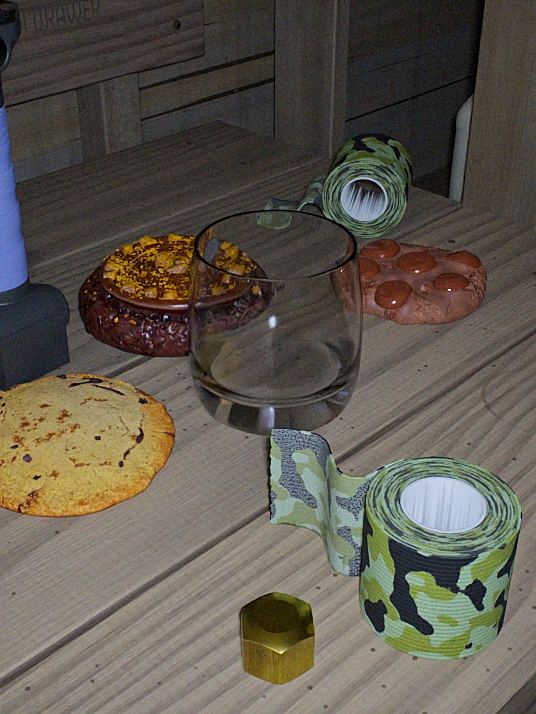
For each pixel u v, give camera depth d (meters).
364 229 0.655
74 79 0.736
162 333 0.522
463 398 0.499
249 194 0.722
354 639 0.365
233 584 0.389
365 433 0.475
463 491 0.364
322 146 0.887
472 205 0.792
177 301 0.525
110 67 0.755
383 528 0.343
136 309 0.532
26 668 0.359
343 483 0.370
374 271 0.583
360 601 0.376
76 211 0.698
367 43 1.037
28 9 0.688
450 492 0.368
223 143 0.815
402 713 0.338
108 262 0.561
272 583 0.390
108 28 0.741
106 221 0.684
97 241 0.657
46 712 0.338
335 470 0.372
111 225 0.678
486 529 0.342
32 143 0.791
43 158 0.803
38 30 0.699
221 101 0.919
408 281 0.582
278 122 0.916
